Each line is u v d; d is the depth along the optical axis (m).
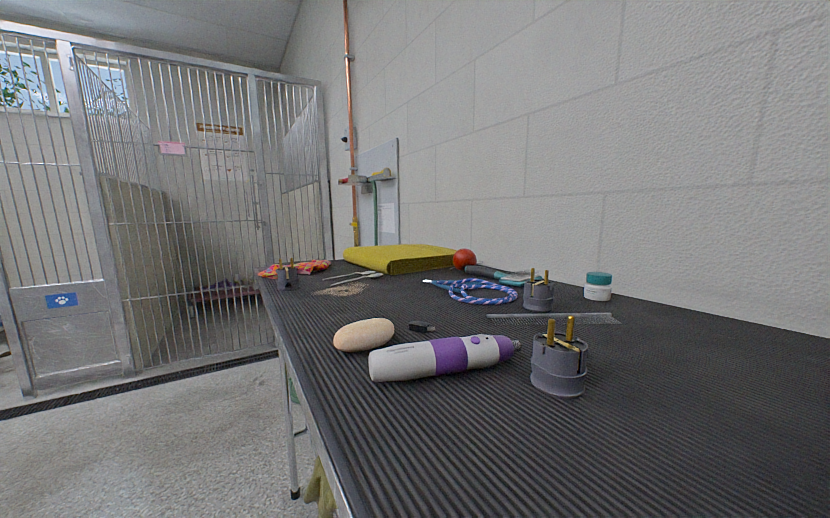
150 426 1.440
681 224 0.525
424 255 0.841
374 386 0.292
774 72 0.421
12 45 2.650
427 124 1.141
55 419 1.500
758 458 0.202
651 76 0.540
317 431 0.237
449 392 0.281
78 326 1.726
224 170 3.489
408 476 0.193
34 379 1.664
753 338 0.384
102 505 1.052
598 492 0.180
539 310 0.491
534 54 0.732
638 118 0.563
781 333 0.397
